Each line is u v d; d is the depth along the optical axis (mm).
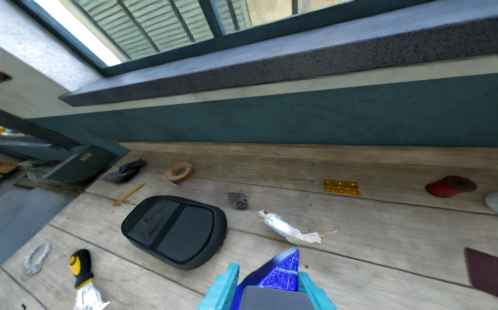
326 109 293
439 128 278
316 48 183
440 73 200
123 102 415
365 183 364
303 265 284
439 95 225
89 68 448
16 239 1575
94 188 598
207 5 266
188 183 499
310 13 247
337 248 290
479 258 238
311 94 269
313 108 297
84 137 778
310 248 301
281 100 295
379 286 244
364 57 180
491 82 197
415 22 164
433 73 201
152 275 333
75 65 422
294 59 198
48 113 592
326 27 246
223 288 113
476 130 266
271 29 277
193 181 500
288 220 346
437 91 221
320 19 251
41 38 367
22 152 1859
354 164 406
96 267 374
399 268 253
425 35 152
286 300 64
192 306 281
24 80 418
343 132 342
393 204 319
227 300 106
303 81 250
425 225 283
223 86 263
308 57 193
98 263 380
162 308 289
